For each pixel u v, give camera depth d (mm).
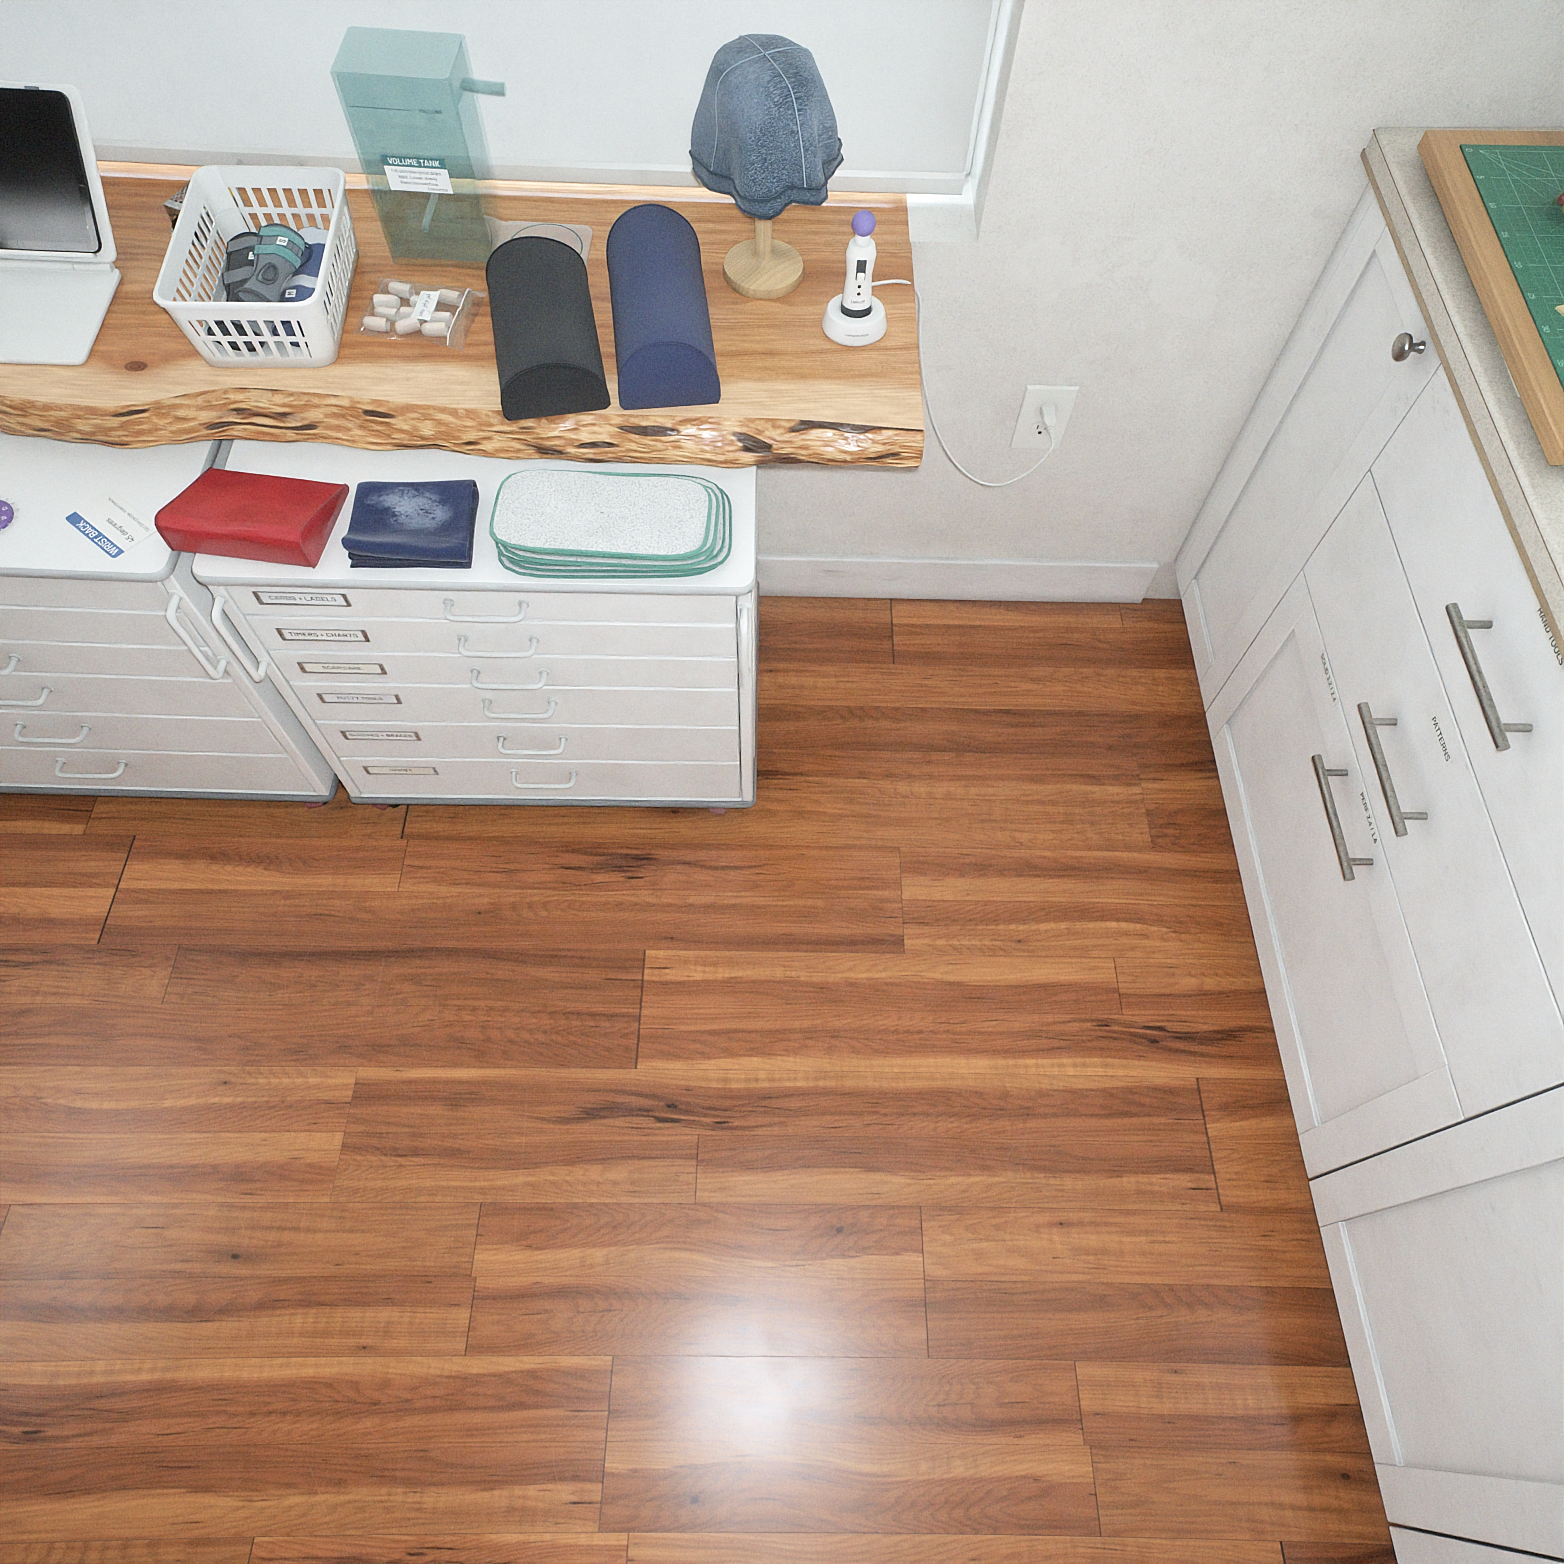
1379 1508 1444
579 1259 1557
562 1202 1593
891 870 1865
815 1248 1572
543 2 1336
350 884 1827
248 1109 1647
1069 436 1806
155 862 1838
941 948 1798
